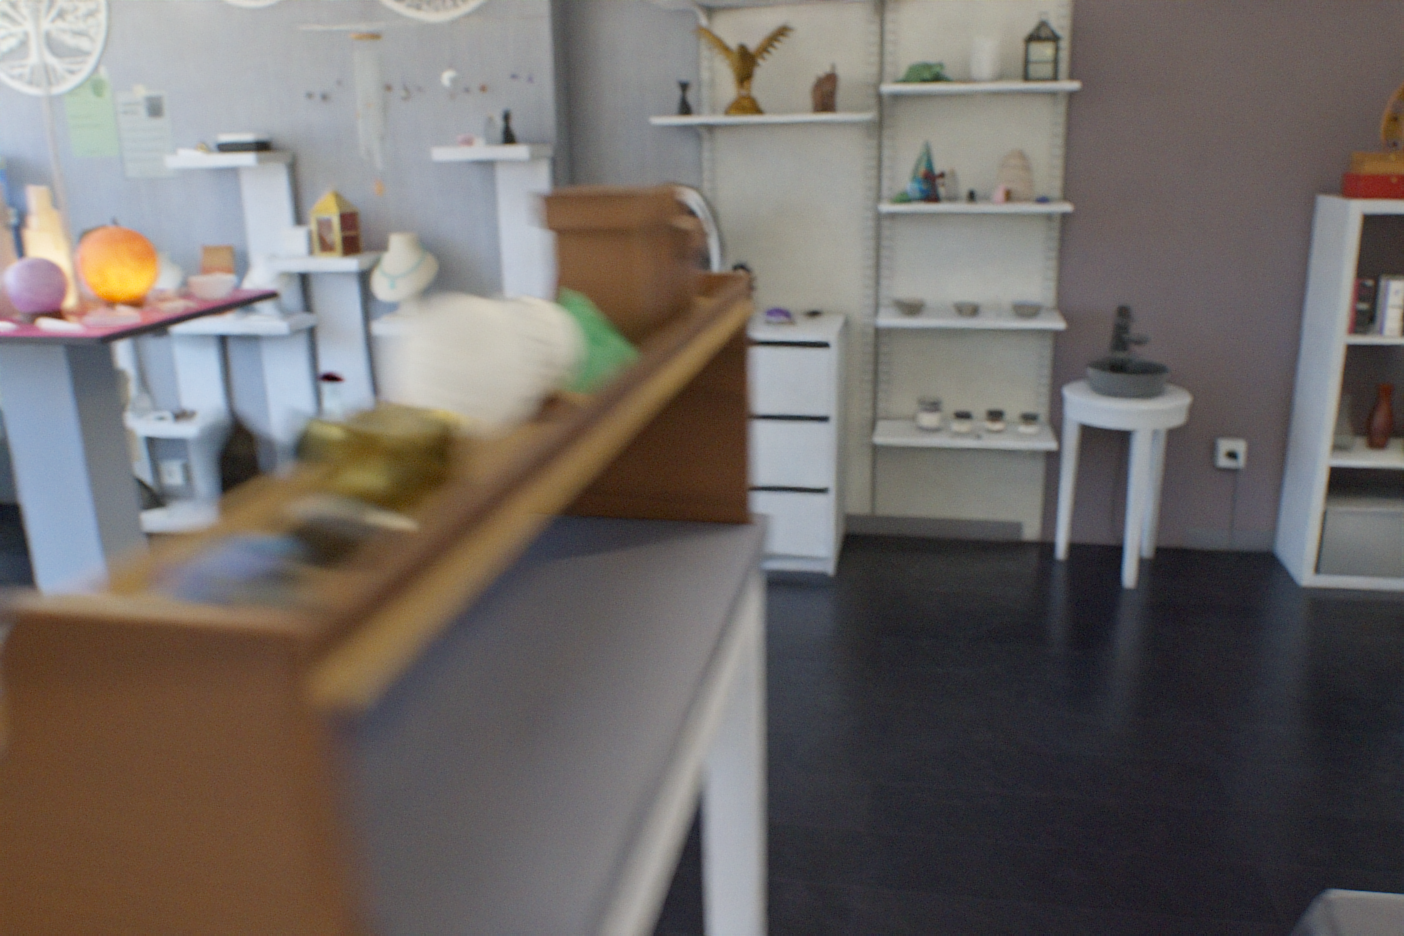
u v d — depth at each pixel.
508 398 0.513
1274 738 2.590
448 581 0.393
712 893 1.186
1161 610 3.298
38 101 3.979
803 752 2.589
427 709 0.746
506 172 3.683
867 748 2.599
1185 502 3.745
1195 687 2.839
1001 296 3.676
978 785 2.440
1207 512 3.740
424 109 3.717
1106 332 3.643
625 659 0.812
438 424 0.453
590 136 3.788
